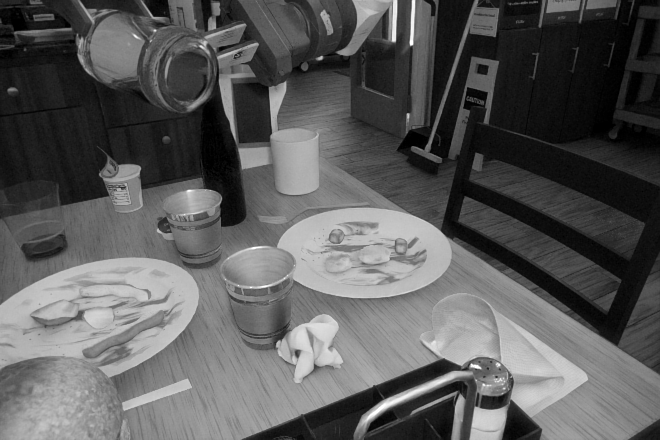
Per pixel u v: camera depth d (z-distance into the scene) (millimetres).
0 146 1645
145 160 1889
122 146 1828
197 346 510
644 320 1653
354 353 495
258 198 838
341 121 3891
